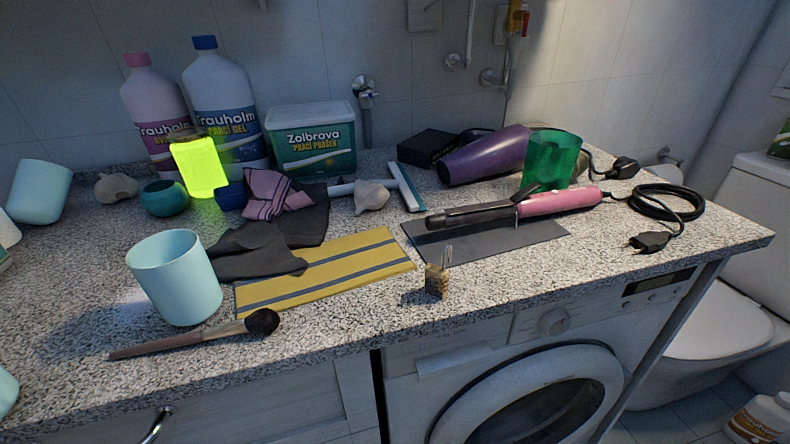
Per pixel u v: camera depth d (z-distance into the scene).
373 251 0.504
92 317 0.419
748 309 0.939
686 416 1.144
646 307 0.626
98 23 0.612
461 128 0.926
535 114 0.966
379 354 0.508
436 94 0.855
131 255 0.360
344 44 0.738
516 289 0.434
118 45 0.636
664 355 0.847
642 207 0.564
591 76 0.948
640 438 1.093
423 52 0.791
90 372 0.356
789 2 0.952
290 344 0.377
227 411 0.419
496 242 0.512
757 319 0.912
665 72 1.008
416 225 0.556
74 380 0.349
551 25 0.838
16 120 0.656
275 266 0.473
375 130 0.863
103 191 0.617
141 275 0.339
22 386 0.346
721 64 1.049
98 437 0.370
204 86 0.607
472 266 0.473
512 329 0.538
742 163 0.974
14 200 0.553
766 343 0.904
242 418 0.435
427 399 0.591
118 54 0.644
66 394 0.337
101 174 0.649
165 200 0.583
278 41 0.702
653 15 0.898
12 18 0.579
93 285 0.468
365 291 0.440
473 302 0.418
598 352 0.619
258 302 0.426
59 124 0.678
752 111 1.074
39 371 0.359
